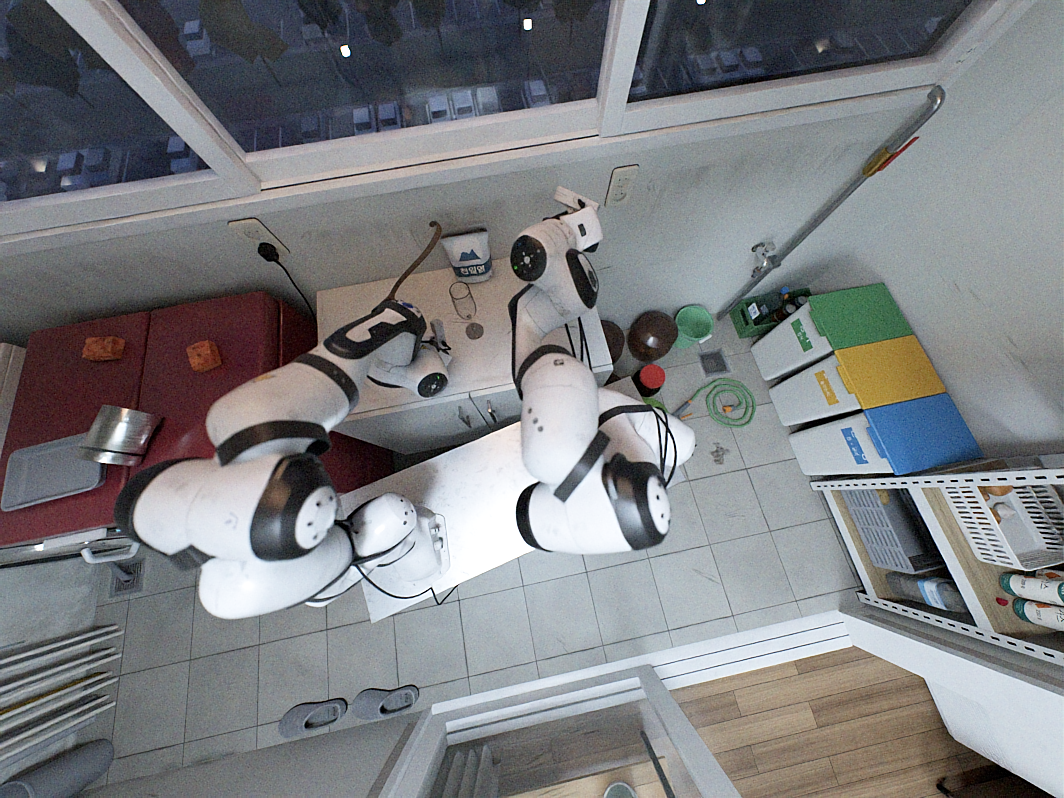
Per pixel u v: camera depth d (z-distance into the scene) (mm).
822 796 1303
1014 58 824
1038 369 1079
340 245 952
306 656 1455
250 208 795
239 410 371
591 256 1217
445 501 1015
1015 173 1048
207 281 979
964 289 1213
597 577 1528
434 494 1021
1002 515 1113
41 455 834
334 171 804
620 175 906
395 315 627
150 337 926
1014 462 1169
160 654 1464
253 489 353
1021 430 1142
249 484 355
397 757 1137
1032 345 1082
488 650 1453
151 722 1396
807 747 1346
